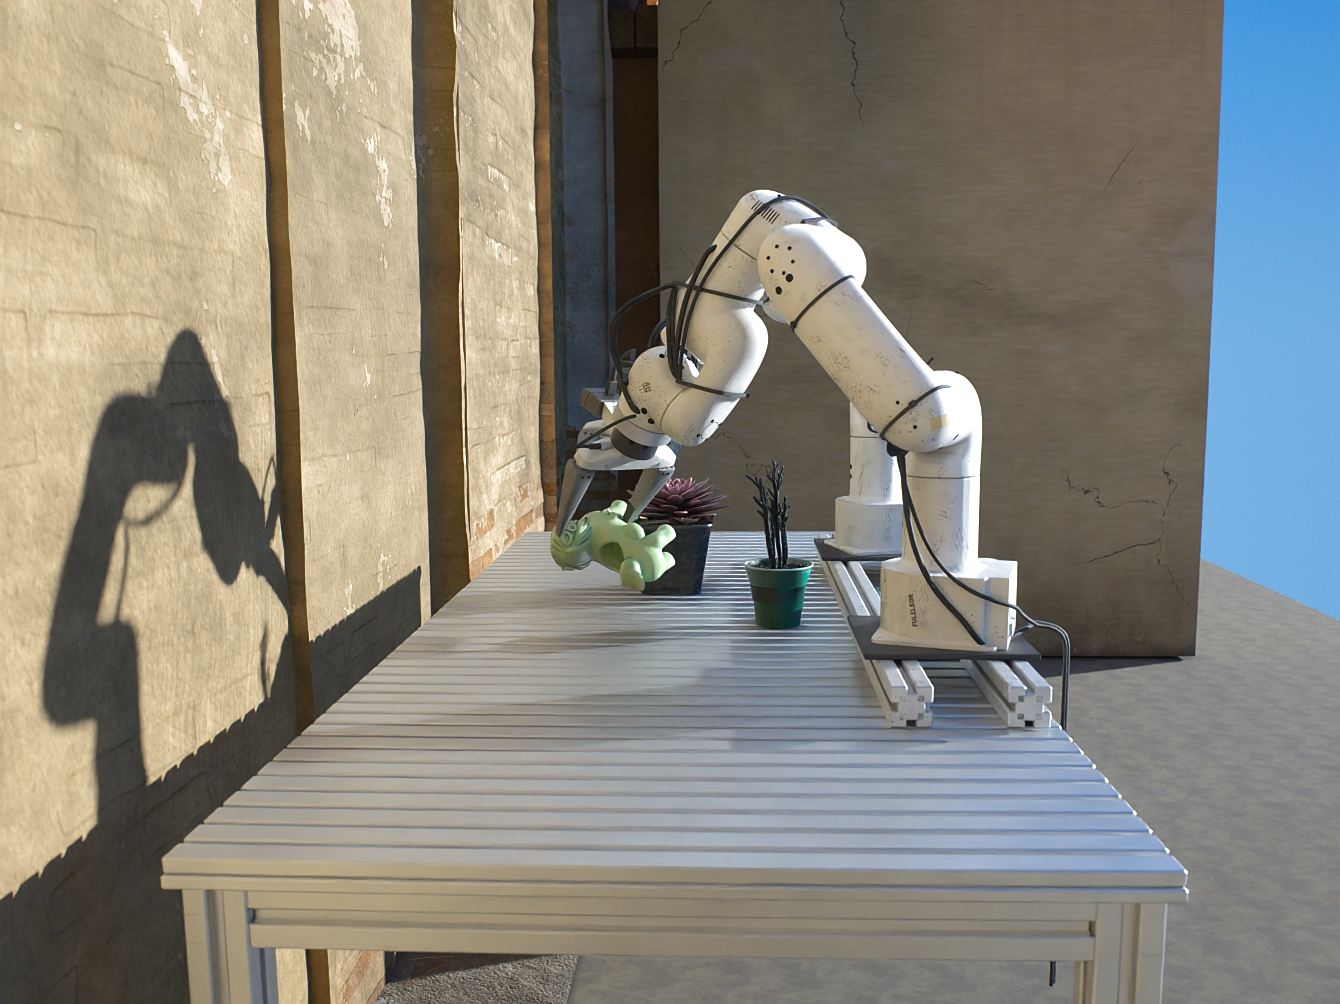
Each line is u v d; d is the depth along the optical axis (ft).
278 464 4.542
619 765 3.379
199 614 3.832
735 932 2.731
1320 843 8.524
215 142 3.951
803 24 12.934
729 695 4.046
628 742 3.550
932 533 4.065
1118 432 13.341
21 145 2.874
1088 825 2.897
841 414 13.466
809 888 2.668
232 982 2.797
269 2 4.304
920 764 3.342
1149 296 13.131
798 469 13.570
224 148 4.022
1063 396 13.319
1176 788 9.646
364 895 2.752
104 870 3.274
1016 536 13.549
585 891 2.691
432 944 2.760
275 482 4.513
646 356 4.523
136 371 3.436
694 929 2.747
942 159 13.049
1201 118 12.858
